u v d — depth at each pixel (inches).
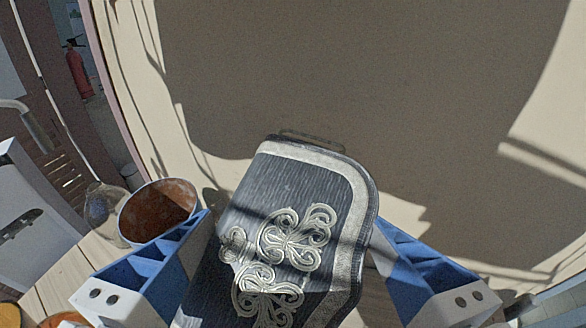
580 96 2.23
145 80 8.85
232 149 9.48
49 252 14.14
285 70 6.15
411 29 3.94
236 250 3.71
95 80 34.57
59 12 34.45
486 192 5.62
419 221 7.88
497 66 3.35
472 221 6.64
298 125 7.33
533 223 5.14
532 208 4.86
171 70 7.79
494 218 6.03
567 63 2.11
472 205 6.22
